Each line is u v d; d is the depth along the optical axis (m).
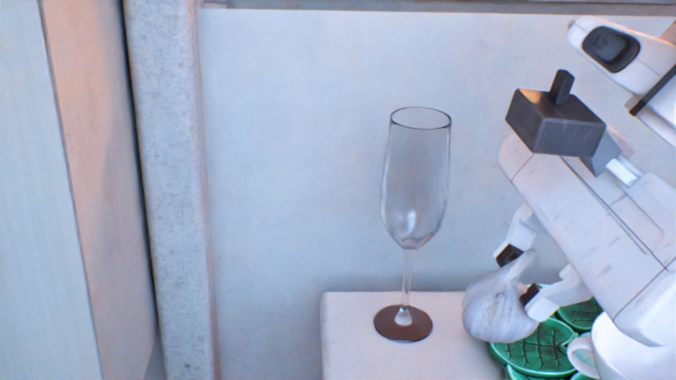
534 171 0.495
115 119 0.620
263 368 0.893
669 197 0.395
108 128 0.598
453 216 0.804
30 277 0.534
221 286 0.833
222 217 0.791
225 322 0.857
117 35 0.625
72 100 0.505
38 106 0.471
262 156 0.759
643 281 0.385
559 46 0.719
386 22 0.699
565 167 0.472
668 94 0.398
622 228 0.413
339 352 0.643
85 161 0.535
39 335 0.560
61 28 0.481
